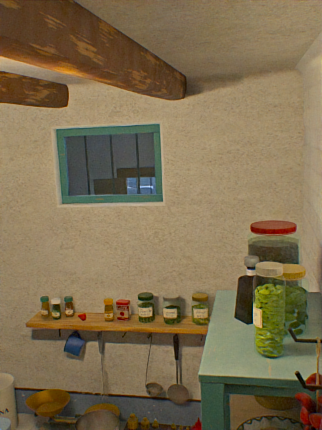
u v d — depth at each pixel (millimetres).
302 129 2086
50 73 1799
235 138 2149
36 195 2392
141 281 2368
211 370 1100
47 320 2375
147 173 4407
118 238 2350
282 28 1142
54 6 724
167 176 2243
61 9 750
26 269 2481
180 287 2333
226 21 1031
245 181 2177
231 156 2168
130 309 2407
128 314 2312
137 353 2446
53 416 2429
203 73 2048
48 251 2437
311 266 1793
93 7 854
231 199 2205
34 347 2561
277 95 2080
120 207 2317
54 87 2101
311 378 927
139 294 2293
